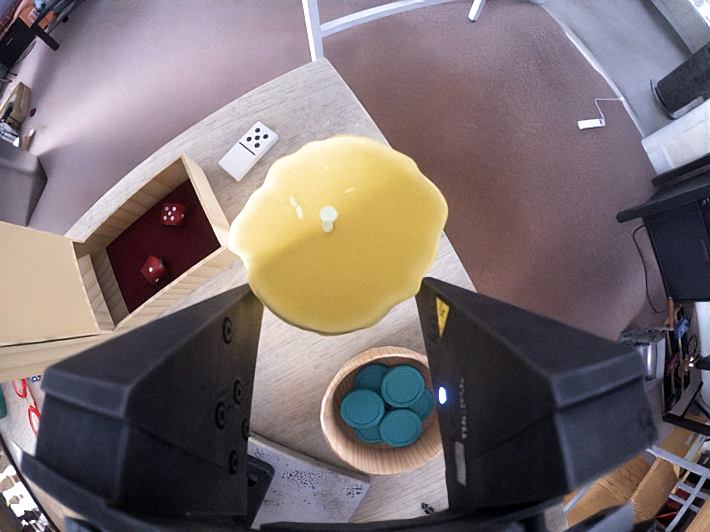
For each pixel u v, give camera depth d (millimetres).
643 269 979
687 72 677
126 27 1095
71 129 1038
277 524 62
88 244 203
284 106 240
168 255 226
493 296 973
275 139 232
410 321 226
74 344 153
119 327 190
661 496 435
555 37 1076
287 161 104
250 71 1042
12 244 110
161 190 220
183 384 55
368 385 212
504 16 1080
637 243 989
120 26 1099
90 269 210
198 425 58
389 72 1040
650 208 777
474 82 1038
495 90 1036
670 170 863
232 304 90
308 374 223
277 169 104
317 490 202
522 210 997
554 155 1016
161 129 1025
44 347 120
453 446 78
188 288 219
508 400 51
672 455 407
